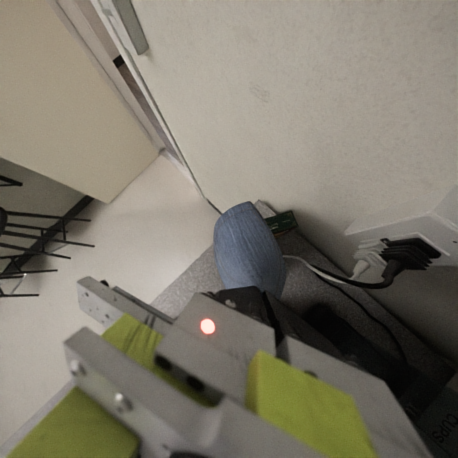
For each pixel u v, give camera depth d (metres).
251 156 0.338
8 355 1.389
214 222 1.398
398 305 0.310
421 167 0.133
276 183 0.341
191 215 1.449
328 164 0.206
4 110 0.746
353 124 0.150
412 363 0.298
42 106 0.831
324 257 0.374
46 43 0.703
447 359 0.308
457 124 0.101
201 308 0.063
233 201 0.742
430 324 0.273
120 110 1.122
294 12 0.122
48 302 1.460
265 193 0.419
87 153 1.158
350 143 0.165
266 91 0.196
